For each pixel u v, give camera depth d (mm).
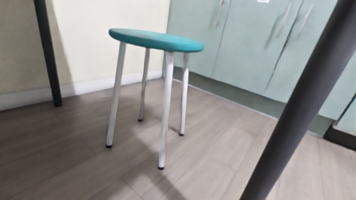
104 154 644
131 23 1156
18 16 714
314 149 910
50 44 756
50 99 929
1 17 677
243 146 832
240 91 1273
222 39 1185
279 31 941
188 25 1313
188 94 1343
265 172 284
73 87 1003
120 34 444
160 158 603
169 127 879
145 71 733
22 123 728
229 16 1117
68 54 920
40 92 879
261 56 1067
